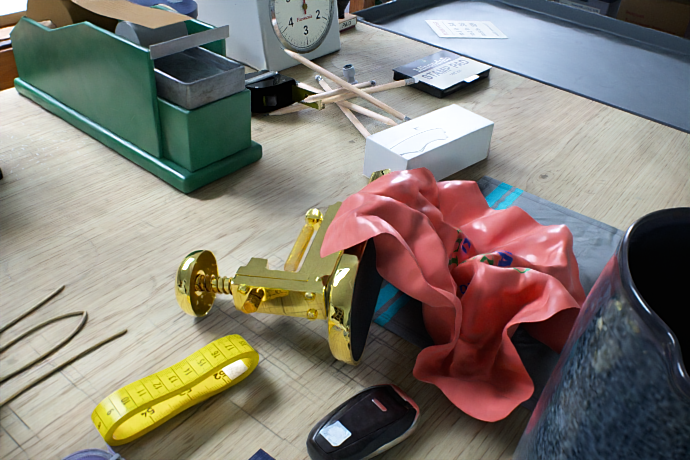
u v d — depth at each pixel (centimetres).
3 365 40.3
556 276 46.8
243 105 59.1
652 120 87.9
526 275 42.1
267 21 78.8
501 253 46.0
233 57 84.3
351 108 72.9
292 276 42.8
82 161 61.3
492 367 42.4
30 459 35.0
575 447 24.4
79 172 59.6
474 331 43.0
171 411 37.7
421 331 45.6
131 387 36.5
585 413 23.6
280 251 52.1
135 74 55.6
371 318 45.5
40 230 52.0
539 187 63.8
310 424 38.5
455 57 88.3
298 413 39.1
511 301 42.9
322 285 41.7
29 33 65.4
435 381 39.1
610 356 22.1
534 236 50.7
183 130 55.5
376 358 43.3
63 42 61.5
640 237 25.2
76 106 65.4
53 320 43.8
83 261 49.2
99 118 63.3
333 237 42.1
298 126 70.7
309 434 36.9
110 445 35.5
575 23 132.3
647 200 63.3
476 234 54.0
